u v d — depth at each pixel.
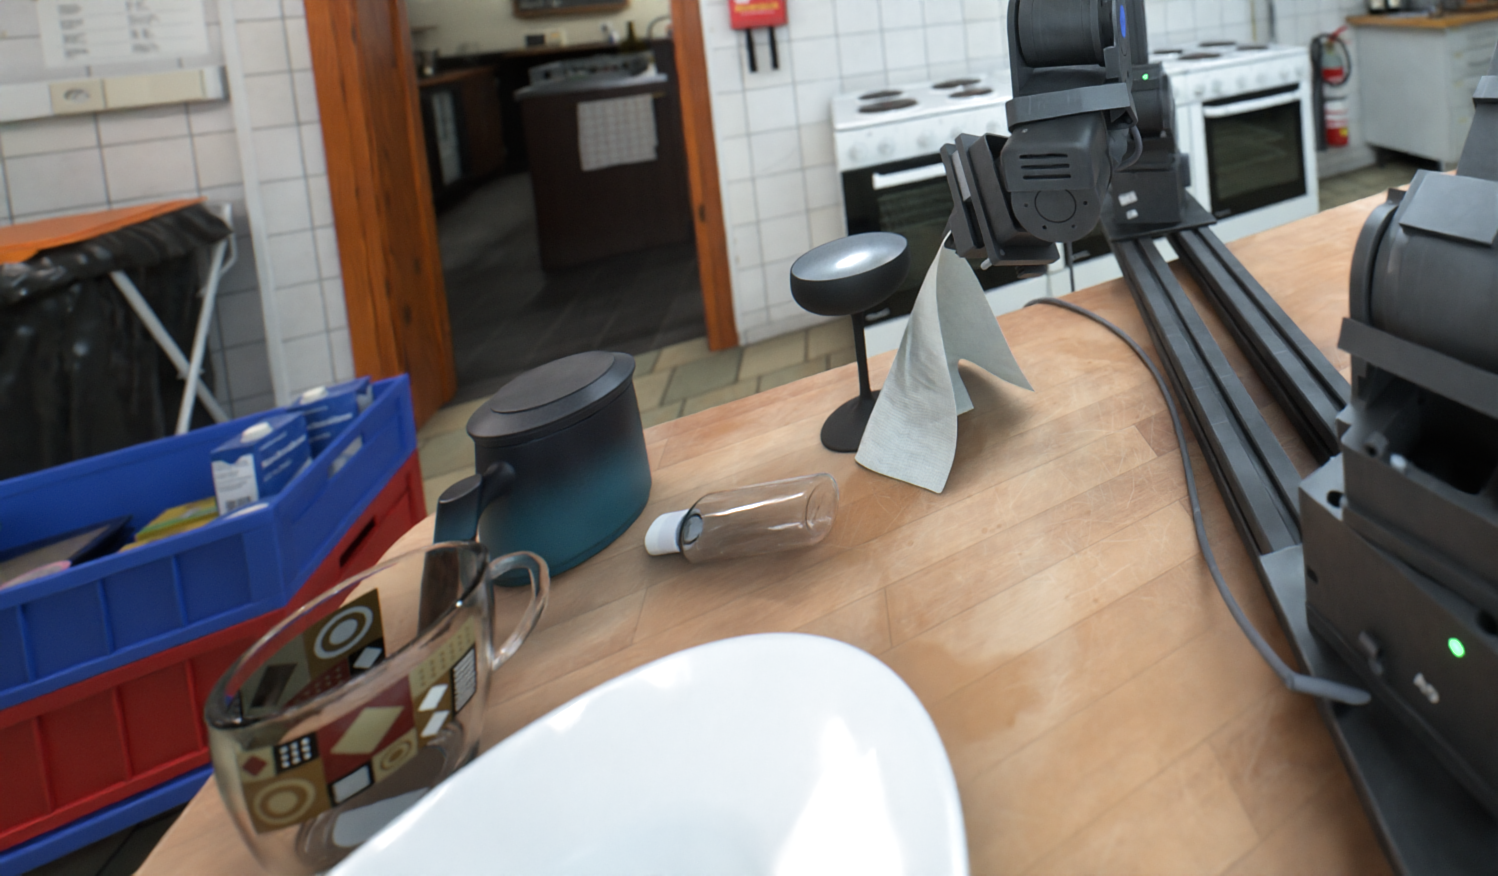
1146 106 0.772
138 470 1.147
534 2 5.270
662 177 3.302
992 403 0.552
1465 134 3.142
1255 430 0.440
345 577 1.110
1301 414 0.485
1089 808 0.278
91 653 0.895
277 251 1.793
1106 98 0.407
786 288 2.326
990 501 0.448
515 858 0.246
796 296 0.501
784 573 0.405
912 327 0.509
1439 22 3.020
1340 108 3.342
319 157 1.829
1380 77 3.474
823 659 0.303
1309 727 0.301
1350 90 3.579
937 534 0.424
